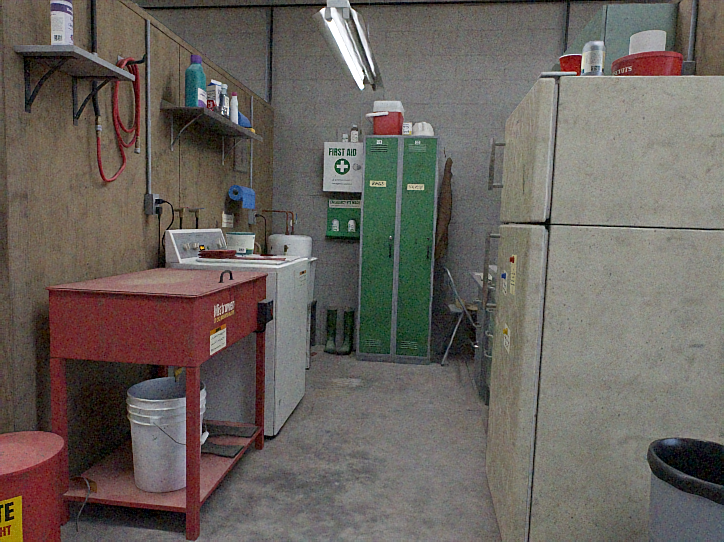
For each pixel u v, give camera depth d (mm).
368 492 2185
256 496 2125
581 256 1560
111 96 2260
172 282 2029
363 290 4165
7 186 1716
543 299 1597
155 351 1771
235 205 3776
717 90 1472
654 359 1561
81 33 2051
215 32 4600
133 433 1907
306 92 4547
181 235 2727
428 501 2130
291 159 4619
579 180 1541
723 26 1787
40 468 1538
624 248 1542
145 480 1902
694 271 1524
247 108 3934
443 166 4459
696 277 1525
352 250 4626
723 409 1549
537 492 1643
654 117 1499
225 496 2118
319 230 4647
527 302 1593
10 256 1741
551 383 1606
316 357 4296
